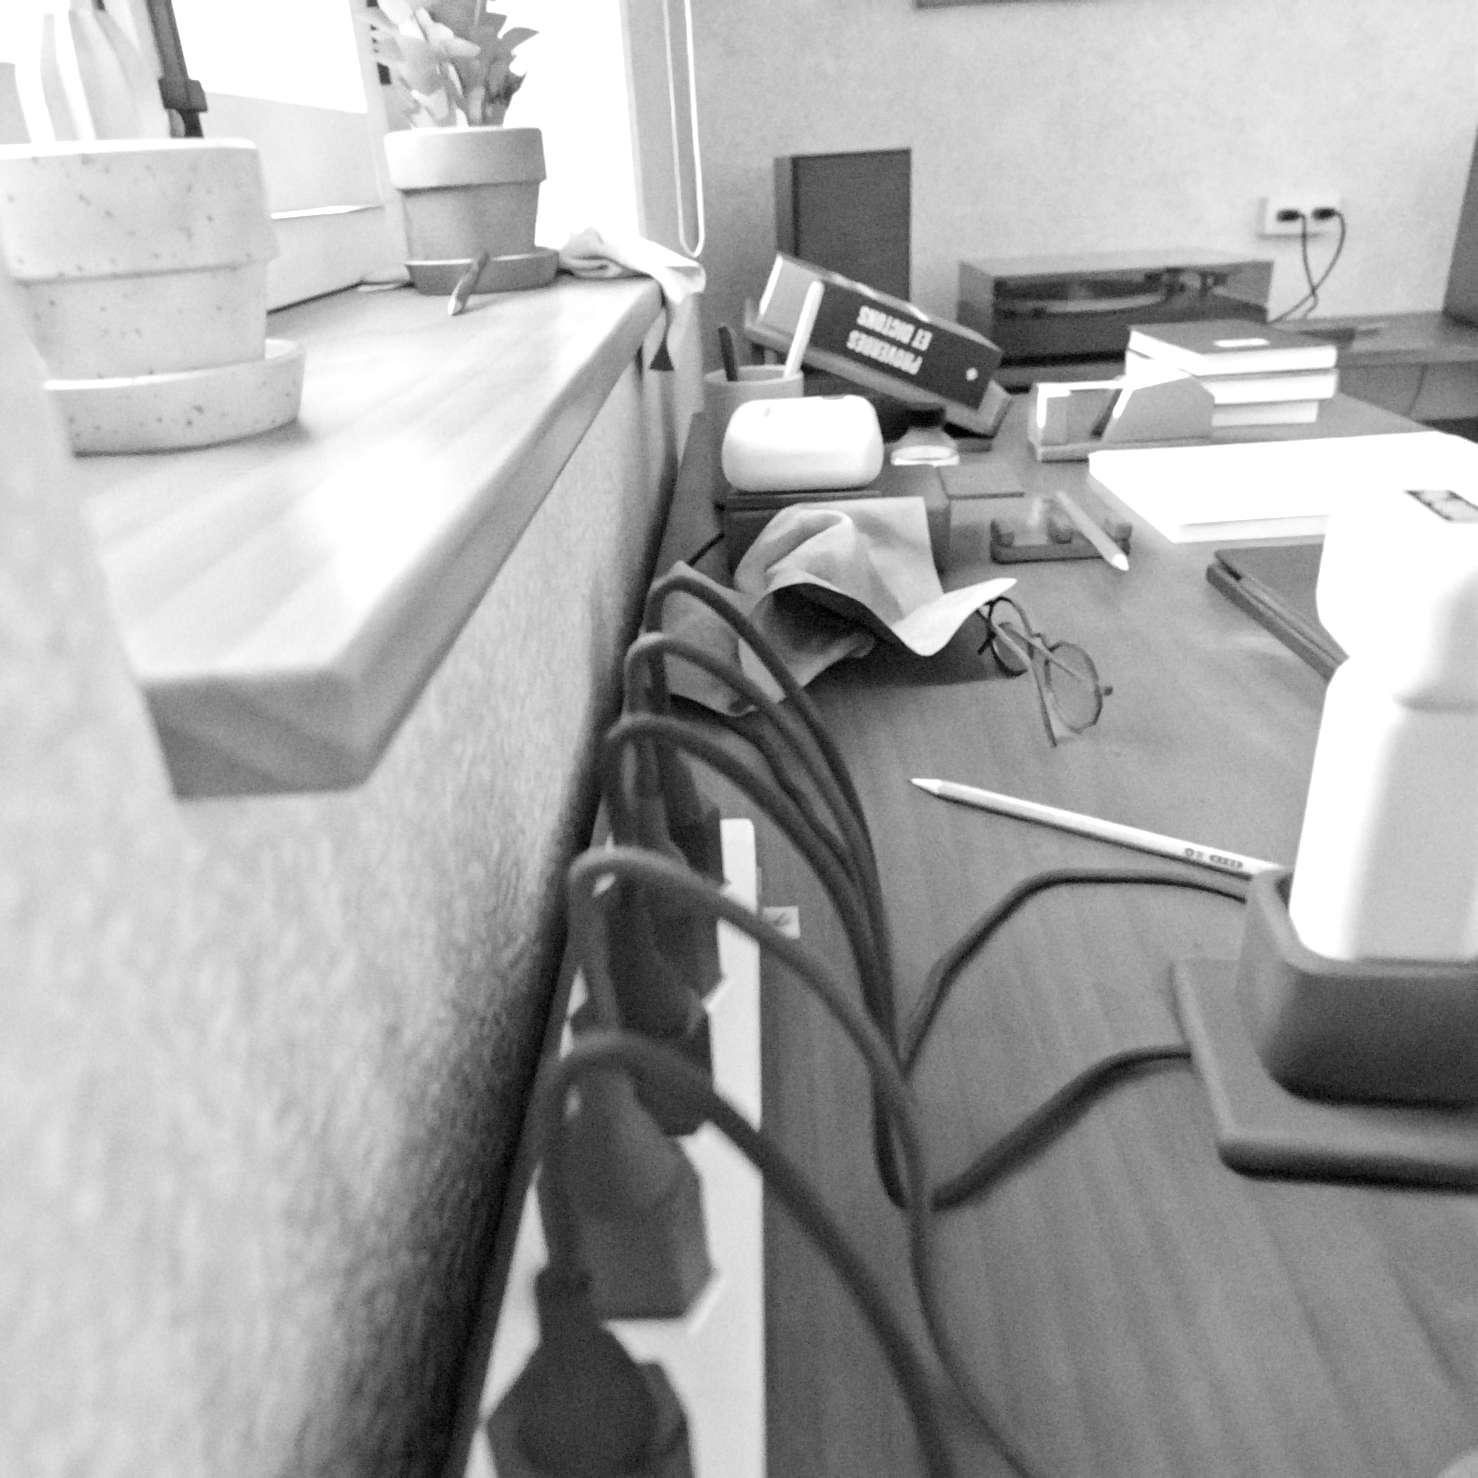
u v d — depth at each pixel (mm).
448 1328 332
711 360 2266
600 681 679
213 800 216
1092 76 2050
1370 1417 253
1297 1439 249
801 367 1920
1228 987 365
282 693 195
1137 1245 295
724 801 514
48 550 164
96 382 352
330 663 197
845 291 1075
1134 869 439
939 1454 189
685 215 1747
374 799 291
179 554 260
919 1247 253
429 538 262
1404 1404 255
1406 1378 260
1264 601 649
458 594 266
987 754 541
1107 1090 344
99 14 347
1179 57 2037
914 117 2081
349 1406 258
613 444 787
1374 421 1113
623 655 789
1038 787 510
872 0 2003
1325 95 2060
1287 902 343
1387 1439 248
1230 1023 350
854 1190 316
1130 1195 309
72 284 344
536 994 468
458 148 780
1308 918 316
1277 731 546
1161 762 524
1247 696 581
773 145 2102
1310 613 616
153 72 581
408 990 311
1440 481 856
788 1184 169
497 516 308
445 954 346
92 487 327
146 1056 183
